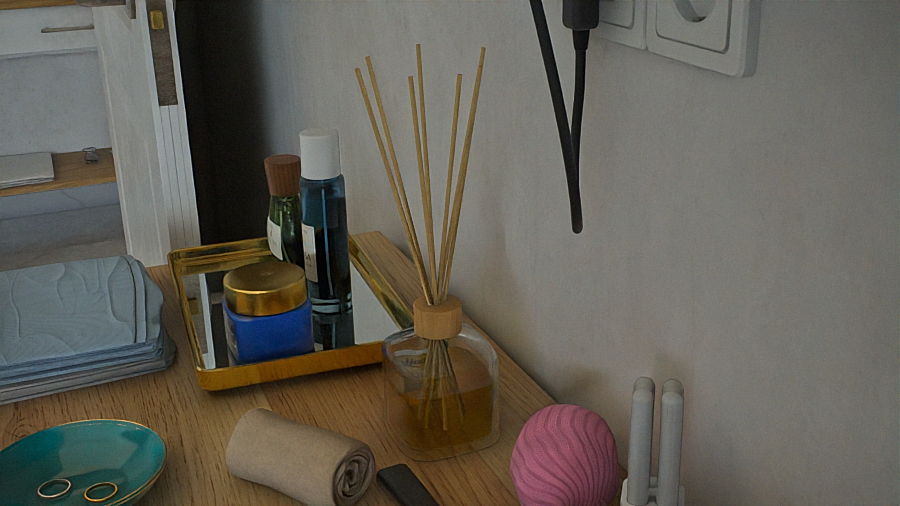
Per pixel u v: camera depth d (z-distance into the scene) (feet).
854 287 1.492
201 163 7.149
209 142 7.123
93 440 2.207
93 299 2.738
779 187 1.611
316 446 2.003
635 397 1.743
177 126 4.063
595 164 2.142
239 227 6.518
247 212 6.156
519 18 2.363
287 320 2.512
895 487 1.479
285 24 4.499
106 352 2.495
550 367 2.507
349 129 3.821
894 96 1.366
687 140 1.821
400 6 3.094
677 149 1.855
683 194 1.860
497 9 2.465
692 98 1.788
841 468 1.580
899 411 1.448
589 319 2.277
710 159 1.767
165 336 2.670
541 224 2.427
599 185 2.140
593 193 2.169
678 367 1.967
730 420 1.835
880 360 1.466
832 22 1.449
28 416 2.392
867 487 1.533
